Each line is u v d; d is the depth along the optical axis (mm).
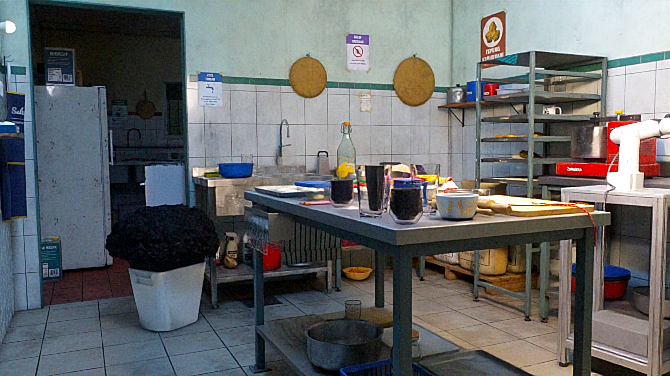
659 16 3181
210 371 2627
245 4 4145
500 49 4385
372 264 4757
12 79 3540
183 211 3270
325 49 4443
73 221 4722
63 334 3171
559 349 2653
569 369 2617
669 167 3141
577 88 3724
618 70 3436
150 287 3168
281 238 2104
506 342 2984
